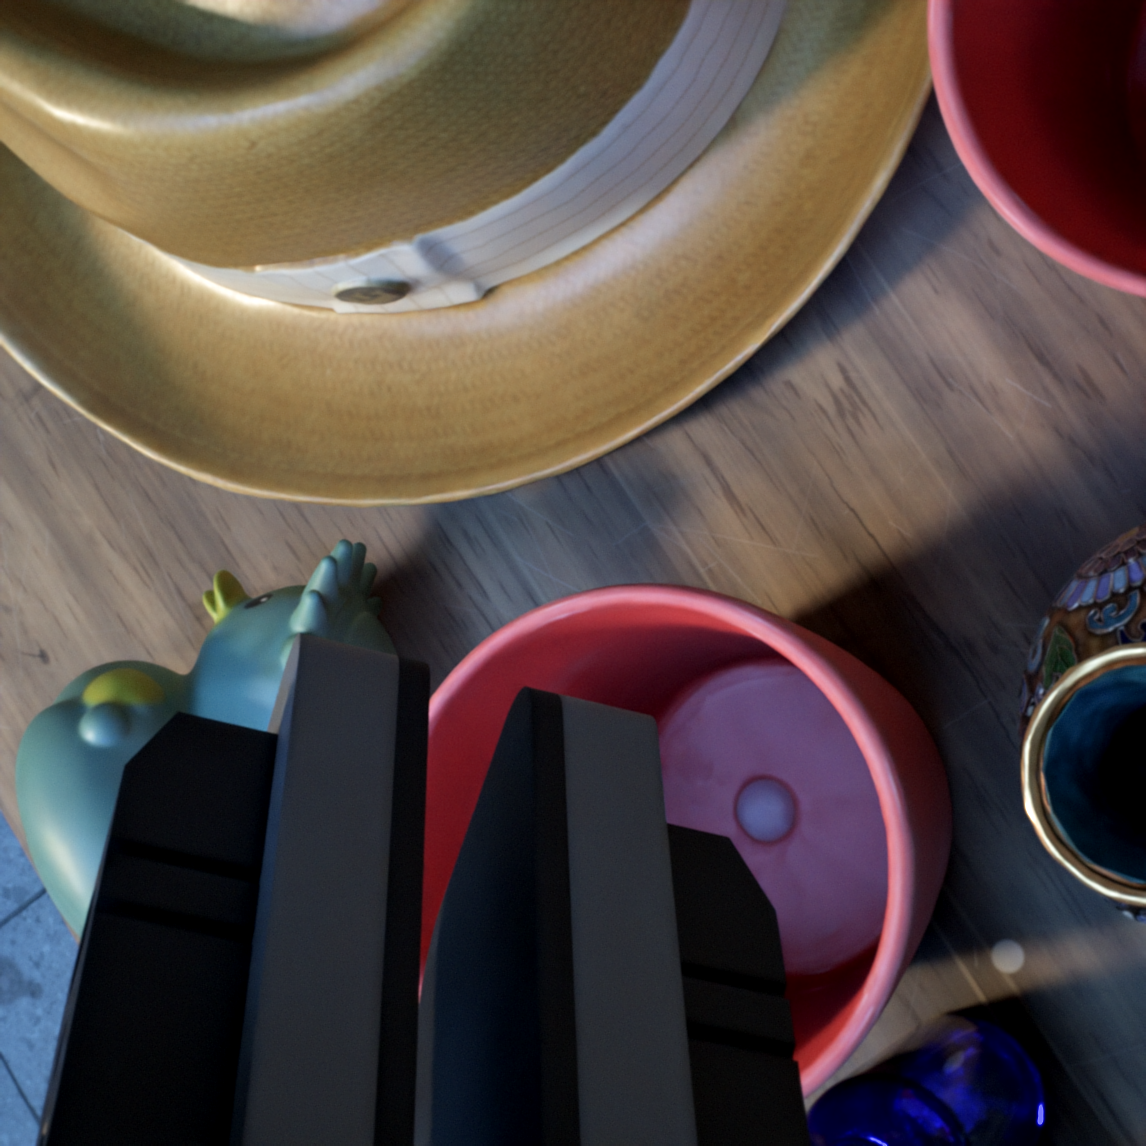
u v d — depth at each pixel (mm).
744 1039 113
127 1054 100
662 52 517
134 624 624
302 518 604
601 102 515
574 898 111
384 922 105
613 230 566
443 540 589
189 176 495
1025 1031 537
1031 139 463
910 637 545
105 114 488
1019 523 535
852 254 548
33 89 494
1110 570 472
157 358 615
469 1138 112
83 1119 97
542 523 579
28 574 636
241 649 551
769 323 537
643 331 564
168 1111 98
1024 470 534
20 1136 1558
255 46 498
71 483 630
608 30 498
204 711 556
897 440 545
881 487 547
